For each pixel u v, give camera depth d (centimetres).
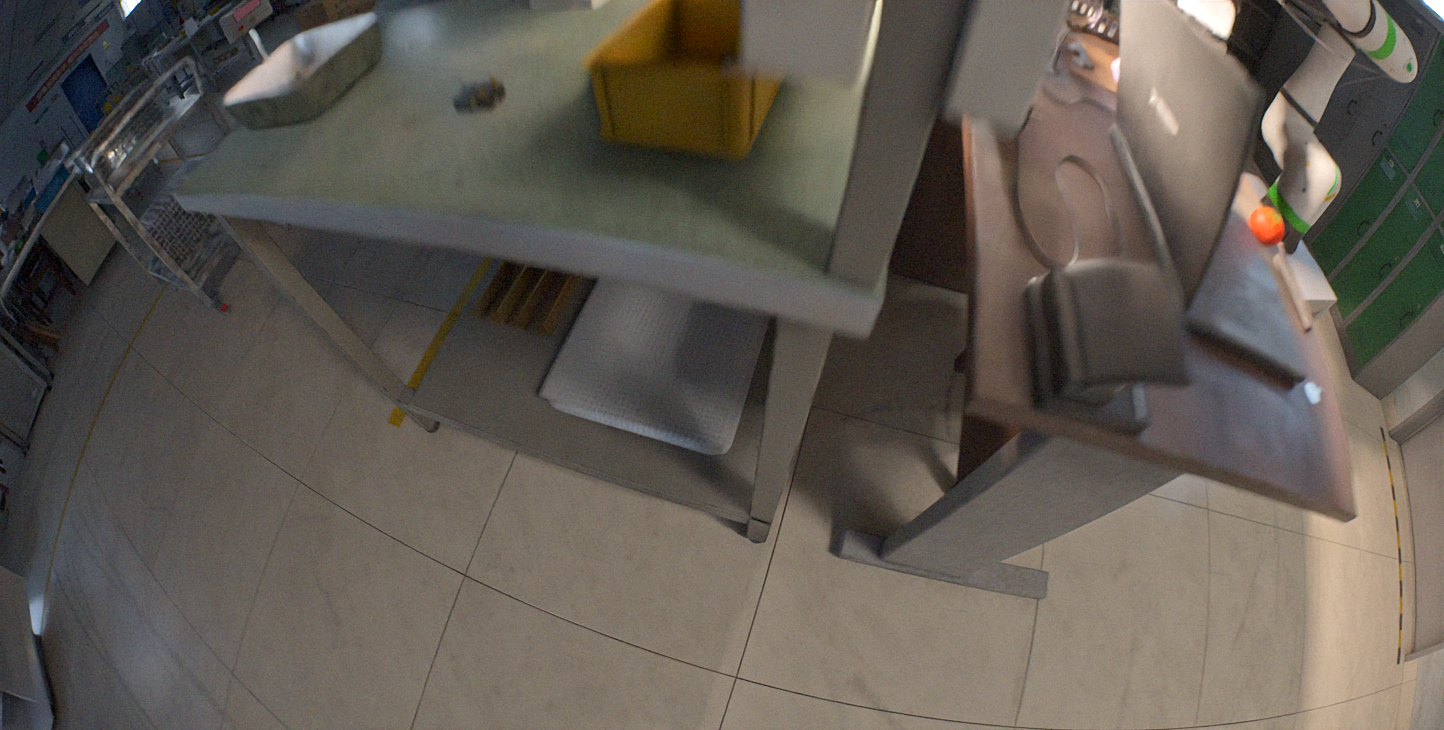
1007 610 92.3
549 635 92.0
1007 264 38.3
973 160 45.1
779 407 46.9
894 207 22.5
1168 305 27.7
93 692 58.2
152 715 64.5
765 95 34.5
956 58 15.1
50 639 58.7
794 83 38.8
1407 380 89.6
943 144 93.4
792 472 108.4
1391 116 63.1
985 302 36.4
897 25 15.0
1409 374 87.1
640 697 86.7
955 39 14.7
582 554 100.1
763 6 15.5
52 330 138.0
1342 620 71.8
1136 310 28.4
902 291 131.2
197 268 118.1
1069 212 42.0
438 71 43.8
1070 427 31.9
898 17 14.7
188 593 86.9
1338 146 112.7
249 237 52.4
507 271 108.0
